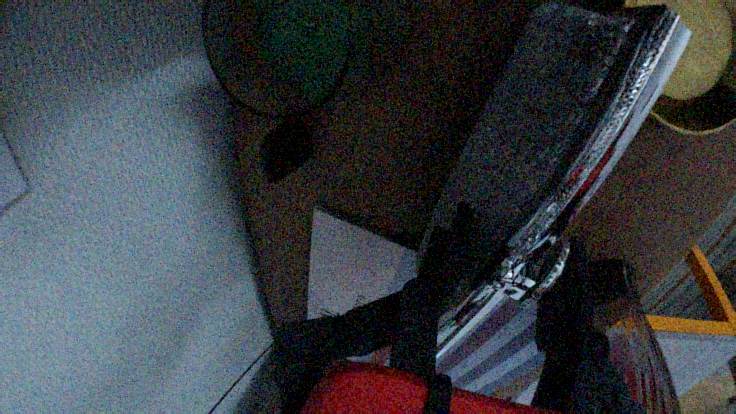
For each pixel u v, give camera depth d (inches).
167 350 10.79
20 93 3.13
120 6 4.75
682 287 28.39
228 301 15.40
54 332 5.06
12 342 3.55
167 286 10.24
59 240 5.16
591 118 2.53
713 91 3.78
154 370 9.99
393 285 11.48
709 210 5.35
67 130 4.73
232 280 15.30
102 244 6.75
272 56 5.44
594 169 2.66
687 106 4.25
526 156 3.70
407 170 8.53
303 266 13.47
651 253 6.93
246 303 17.61
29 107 3.48
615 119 2.21
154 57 6.61
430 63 6.51
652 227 6.50
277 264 14.27
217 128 10.69
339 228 10.58
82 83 4.71
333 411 2.23
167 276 10.14
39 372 4.35
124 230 7.56
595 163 2.55
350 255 11.28
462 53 6.11
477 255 4.49
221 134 11.05
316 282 13.37
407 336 3.04
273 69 5.59
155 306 9.70
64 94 4.31
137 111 6.80
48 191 4.59
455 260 3.66
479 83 6.39
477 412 2.24
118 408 7.73
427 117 7.37
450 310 5.01
